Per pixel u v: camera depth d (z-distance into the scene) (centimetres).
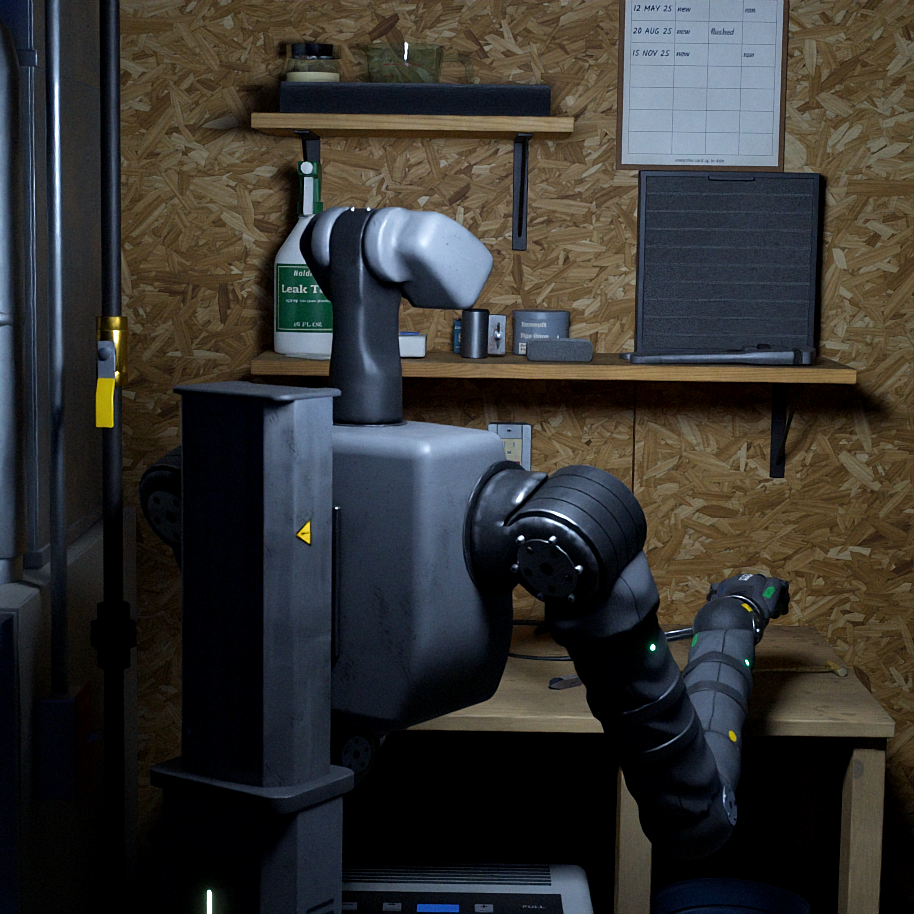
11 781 203.4
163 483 199.4
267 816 172.0
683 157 270.3
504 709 227.9
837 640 278.8
